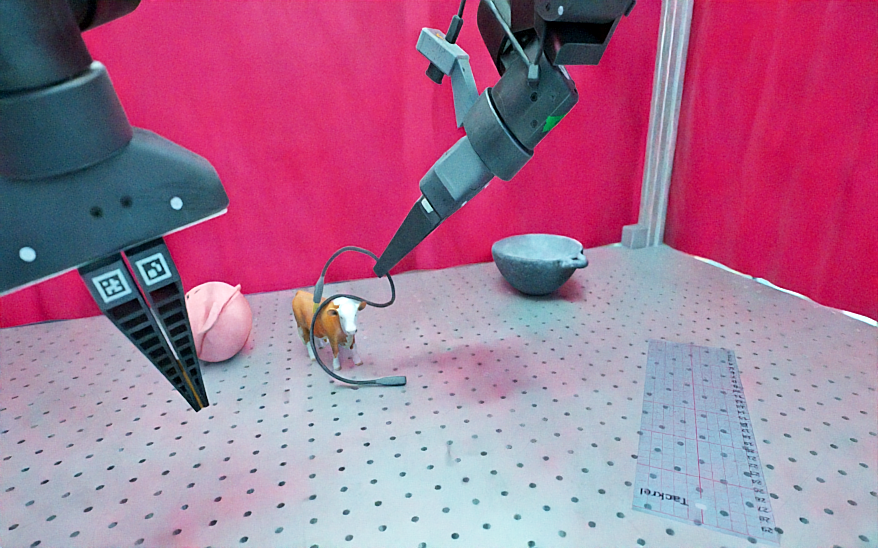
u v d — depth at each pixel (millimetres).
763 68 742
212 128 719
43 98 212
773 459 404
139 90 674
